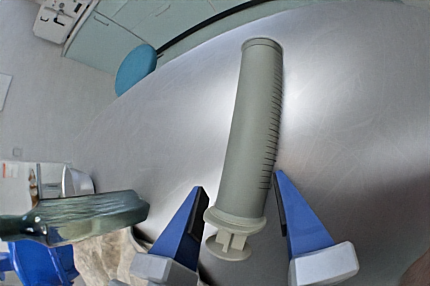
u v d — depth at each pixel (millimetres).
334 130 82
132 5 766
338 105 81
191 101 138
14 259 200
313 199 86
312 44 89
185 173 136
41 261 327
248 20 996
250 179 74
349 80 75
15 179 1605
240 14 1032
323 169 85
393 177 55
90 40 926
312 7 84
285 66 100
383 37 51
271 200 100
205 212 80
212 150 125
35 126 715
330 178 82
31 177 1359
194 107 136
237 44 120
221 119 123
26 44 541
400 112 52
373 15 51
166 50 1404
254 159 74
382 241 51
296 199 57
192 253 67
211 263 117
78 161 282
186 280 54
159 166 151
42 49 711
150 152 159
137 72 693
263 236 99
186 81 143
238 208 73
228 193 77
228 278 108
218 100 125
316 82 89
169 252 57
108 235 156
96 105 1271
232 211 74
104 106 1356
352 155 75
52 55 821
